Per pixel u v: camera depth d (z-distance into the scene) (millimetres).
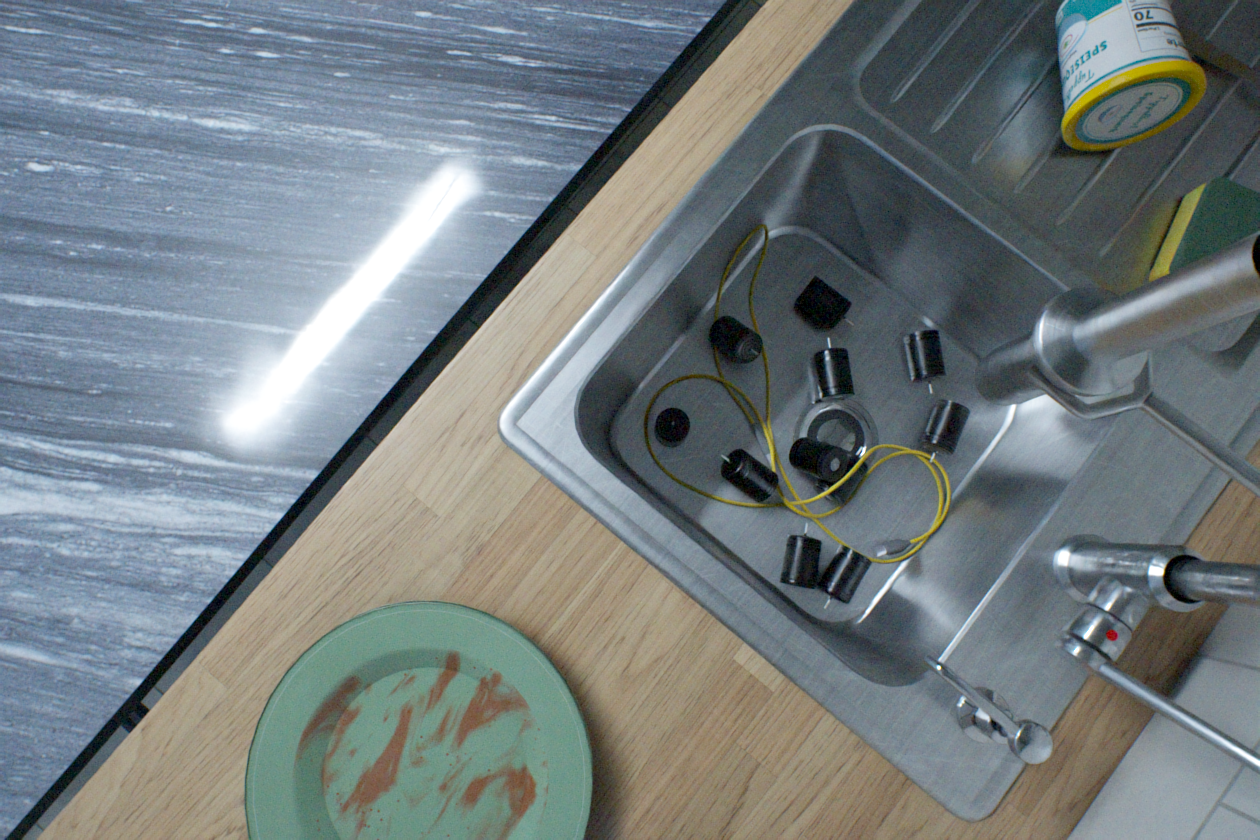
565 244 608
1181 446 581
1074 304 326
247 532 704
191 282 737
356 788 540
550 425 585
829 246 783
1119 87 541
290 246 742
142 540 703
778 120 619
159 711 560
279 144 757
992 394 400
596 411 672
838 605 734
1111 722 555
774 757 553
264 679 562
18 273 739
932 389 763
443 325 730
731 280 779
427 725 546
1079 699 558
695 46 790
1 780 674
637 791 550
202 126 760
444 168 752
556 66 767
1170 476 578
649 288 600
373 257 740
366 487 582
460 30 773
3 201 750
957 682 486
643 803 549
